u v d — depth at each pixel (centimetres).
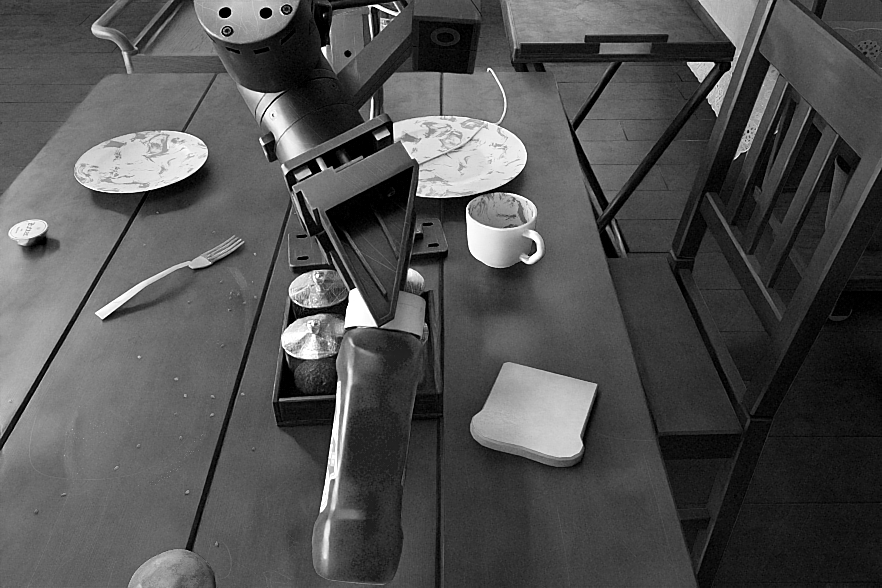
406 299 46.8
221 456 70.0
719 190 131.2
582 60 142.0
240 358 80.1
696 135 280.9
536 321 84.6
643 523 64.2
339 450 43.3
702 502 155.2
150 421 73.3
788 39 107.6
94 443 71.2
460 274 91.4
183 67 149.2
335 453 43.8
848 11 215.1
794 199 104.1
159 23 165.2
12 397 75.9
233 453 70.2
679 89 312.8
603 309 86.1
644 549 62.3
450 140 115.8
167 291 89.0
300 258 92.7
